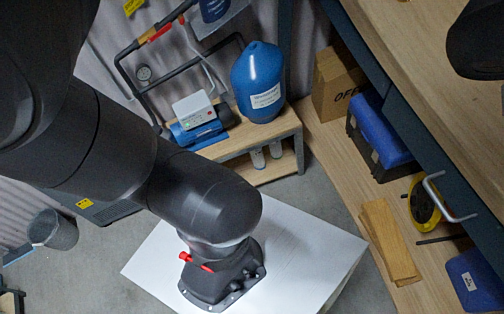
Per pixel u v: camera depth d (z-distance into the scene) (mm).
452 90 469
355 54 649
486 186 434
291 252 633
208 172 323
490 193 432
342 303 1265
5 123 104
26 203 1851
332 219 1337
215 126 1147
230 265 575
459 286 900
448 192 520
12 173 218
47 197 1843
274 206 666
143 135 254
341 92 1089
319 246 607
